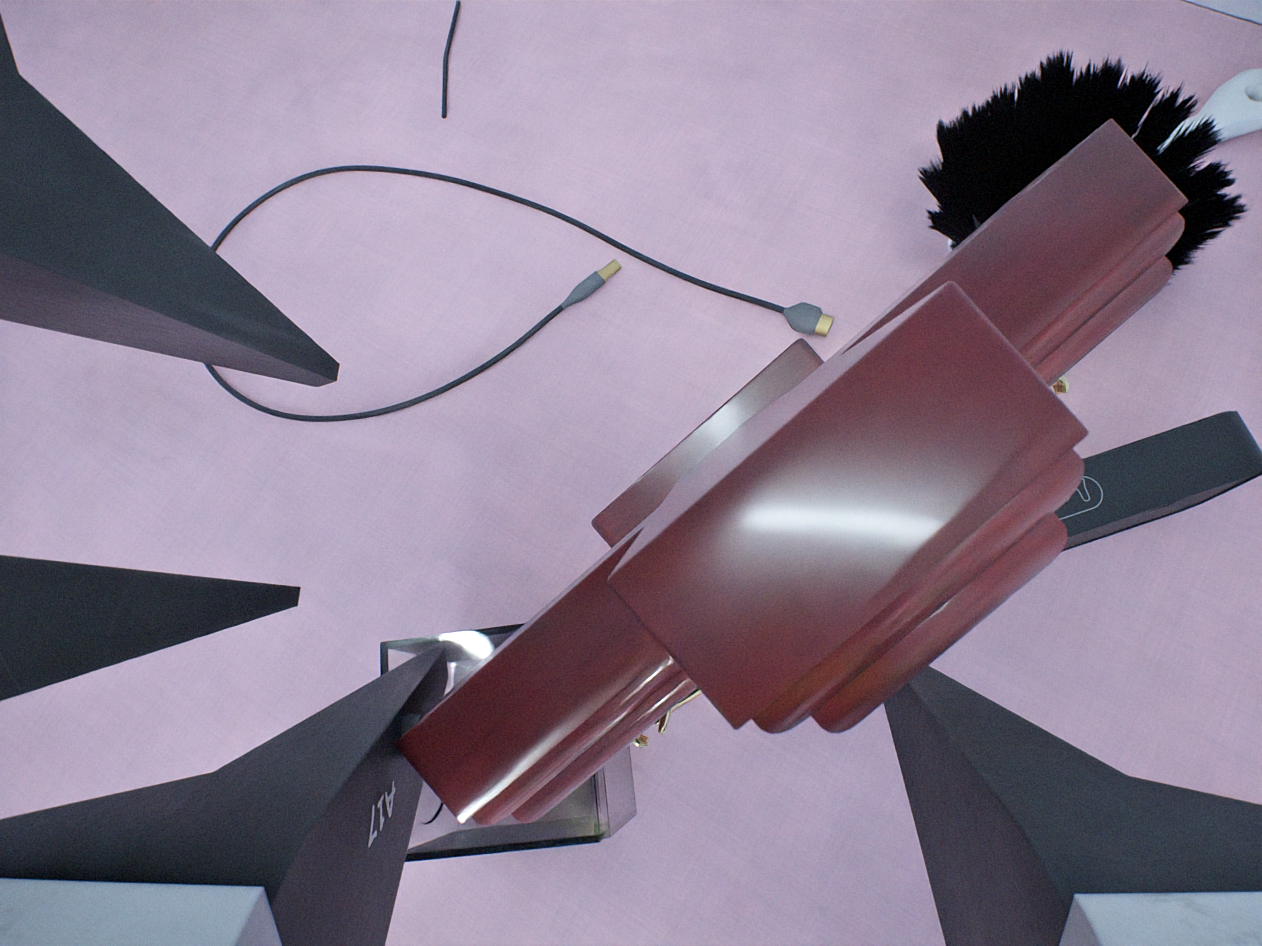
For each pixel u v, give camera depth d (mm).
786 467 56
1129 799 84
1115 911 67
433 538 385
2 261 73
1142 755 317
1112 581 339
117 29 530
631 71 459
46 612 74
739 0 466
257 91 494
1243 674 321
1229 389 357
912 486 55
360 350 424
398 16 498
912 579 55
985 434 55
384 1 504
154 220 83
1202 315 370
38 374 448
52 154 74
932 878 106
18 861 77
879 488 55
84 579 77
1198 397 358
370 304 433
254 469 410
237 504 405
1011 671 333
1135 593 336
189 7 527
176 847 79
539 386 404
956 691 113
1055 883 73
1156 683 324
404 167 459
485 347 415
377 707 110
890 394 55
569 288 419
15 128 72
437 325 423
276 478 407
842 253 405
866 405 55
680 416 388
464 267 432
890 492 55
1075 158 98
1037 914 76
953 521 55
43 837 80
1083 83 346
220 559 397
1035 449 54
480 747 106
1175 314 372
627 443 388
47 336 456
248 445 415
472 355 414
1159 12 426
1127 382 365
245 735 367
